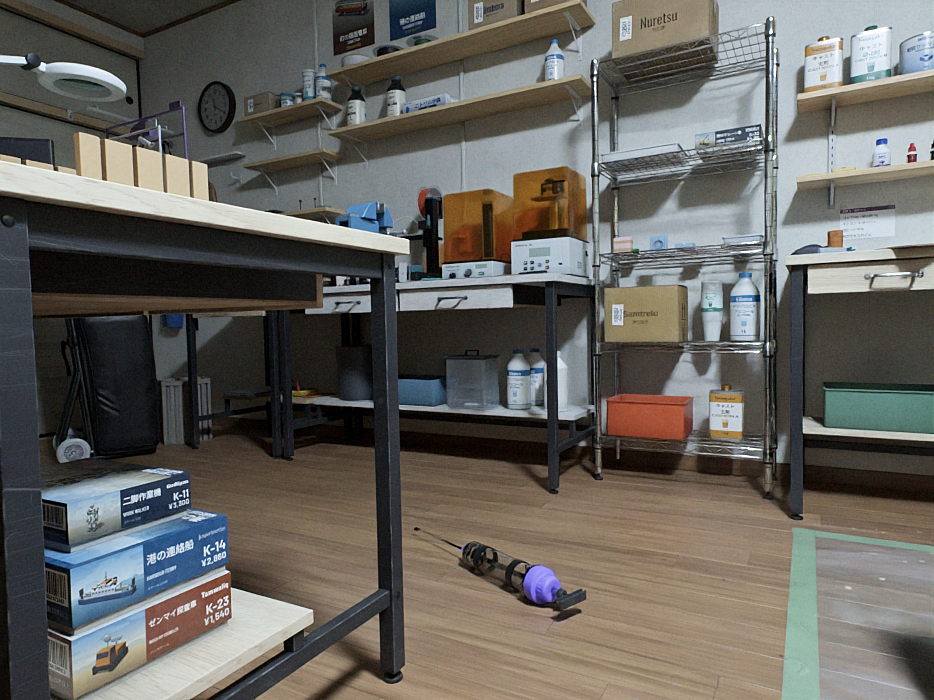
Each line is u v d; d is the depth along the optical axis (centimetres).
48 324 340.7
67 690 63.4
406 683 100.1
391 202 298.1
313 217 316.8
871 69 192.7
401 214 295.6
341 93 309.7
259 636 76.4
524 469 242.3
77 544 67.6
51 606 64.6
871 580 135.9
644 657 106.4
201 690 68.0
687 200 231.7
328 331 321.8
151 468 81.9
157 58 377.5
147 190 60.6
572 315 256.0
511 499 201.7
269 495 212.9
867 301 205.8
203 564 76.1
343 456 273.4
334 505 199.3
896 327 202.3
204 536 76.2
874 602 125.6
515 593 132.0
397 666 100.0
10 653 52.1
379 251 94.6
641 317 217.9
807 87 201.2
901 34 198.2
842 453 211.4
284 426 267.2
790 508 187.1
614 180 240.9
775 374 217.4
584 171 250.5
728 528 170.3
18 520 52.4
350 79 292.8
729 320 226.6
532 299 226.8
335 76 289.7
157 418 283.4
